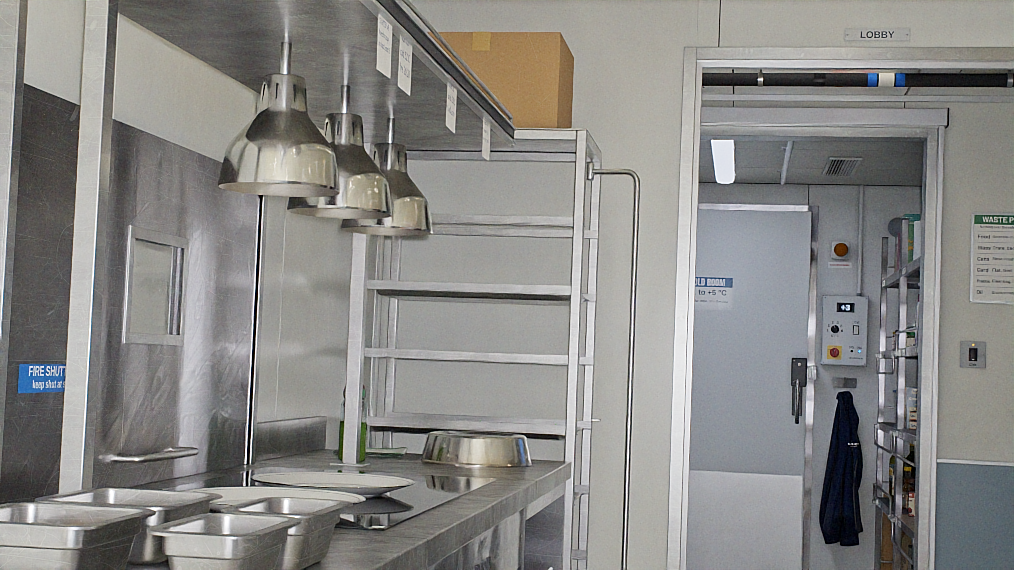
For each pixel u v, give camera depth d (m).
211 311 2.712
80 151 1.795
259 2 1.874
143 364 2.413
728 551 7.523
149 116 2.473
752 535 7.508
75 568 1.342
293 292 3.289
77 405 1.776
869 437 7.531
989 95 5.103
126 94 2.380
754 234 7.602
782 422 7.520
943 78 4.665
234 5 1.896
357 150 2.390
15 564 1.343
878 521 7.363
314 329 3.459
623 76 4.018
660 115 3.995
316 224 3.449
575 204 3.519
